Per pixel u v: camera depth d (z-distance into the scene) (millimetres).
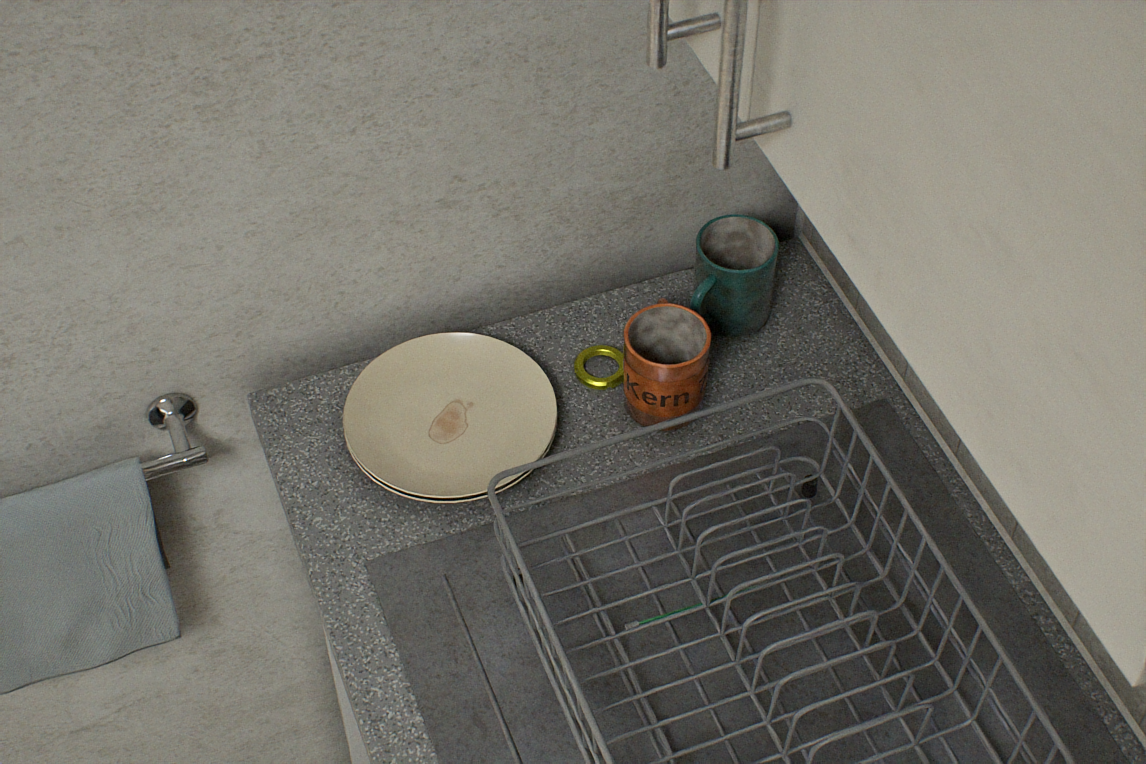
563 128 1573
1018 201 717
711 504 1538
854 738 1383
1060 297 706
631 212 1690
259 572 1890
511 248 1663
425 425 1586
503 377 1619
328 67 1422
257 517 1819
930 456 1576
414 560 1499
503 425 1586
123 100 1370
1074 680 1420
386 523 1528
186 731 2066
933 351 833
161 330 1569
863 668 1426
